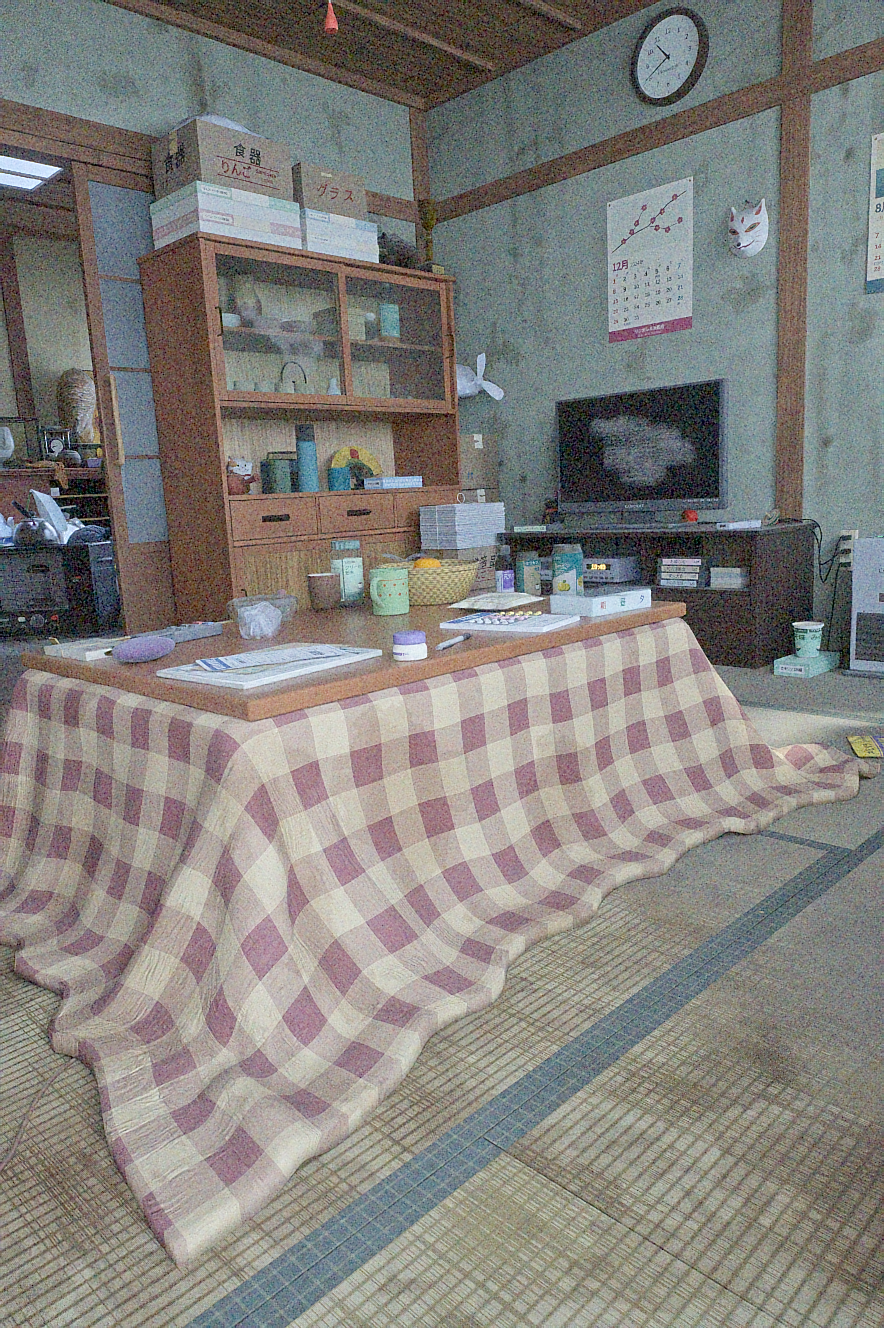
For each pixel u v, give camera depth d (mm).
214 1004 1047
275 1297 736
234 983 1039
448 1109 950
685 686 1801
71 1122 961
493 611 1881
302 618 1932
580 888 1404
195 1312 726
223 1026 1036
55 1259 785
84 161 3166
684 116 3345
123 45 3227
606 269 3693
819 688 2725
